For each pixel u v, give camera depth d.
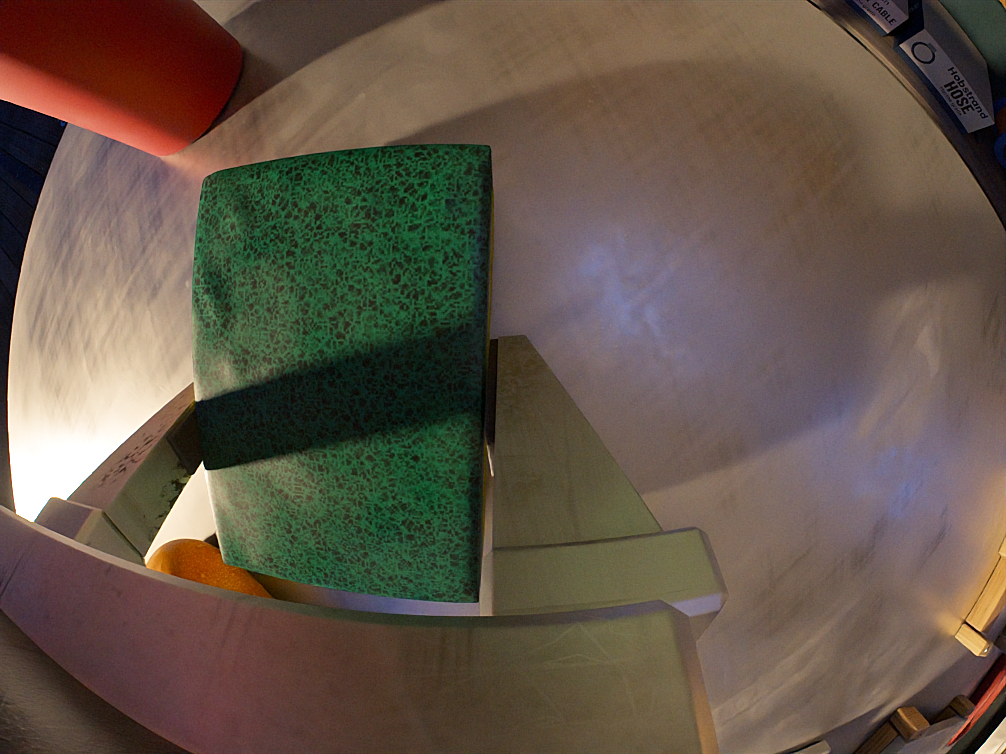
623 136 0.100
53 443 0.122
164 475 0.071
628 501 0.051
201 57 0.076
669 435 0.110
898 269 0.099
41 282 0.111
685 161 0.100
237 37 0.097
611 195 0.102
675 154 0.100
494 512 0.052
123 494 0.058
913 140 0.091
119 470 0.062
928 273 0.098
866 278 0.101
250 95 0.100
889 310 0.101
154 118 0.078
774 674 0.122
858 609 0.117
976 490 0.108
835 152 0.096
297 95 0.100
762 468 0.110
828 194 0.098
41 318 0.114
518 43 0.097
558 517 0.050
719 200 0.101
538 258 0.105
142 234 0.107
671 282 0.104
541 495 0.054
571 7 0.094
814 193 0.098
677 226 0.102
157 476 0.069
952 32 0.302
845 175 0.096
